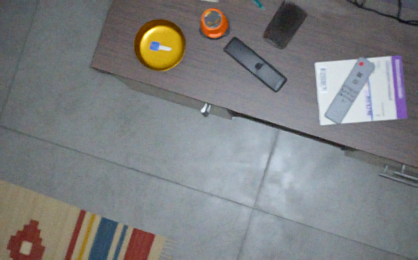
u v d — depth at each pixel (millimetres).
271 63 1715
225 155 2331
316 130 1695
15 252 2370
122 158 2362
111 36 1756
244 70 1720
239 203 2317
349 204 2284
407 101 1680
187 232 2326
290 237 2294
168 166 2346
